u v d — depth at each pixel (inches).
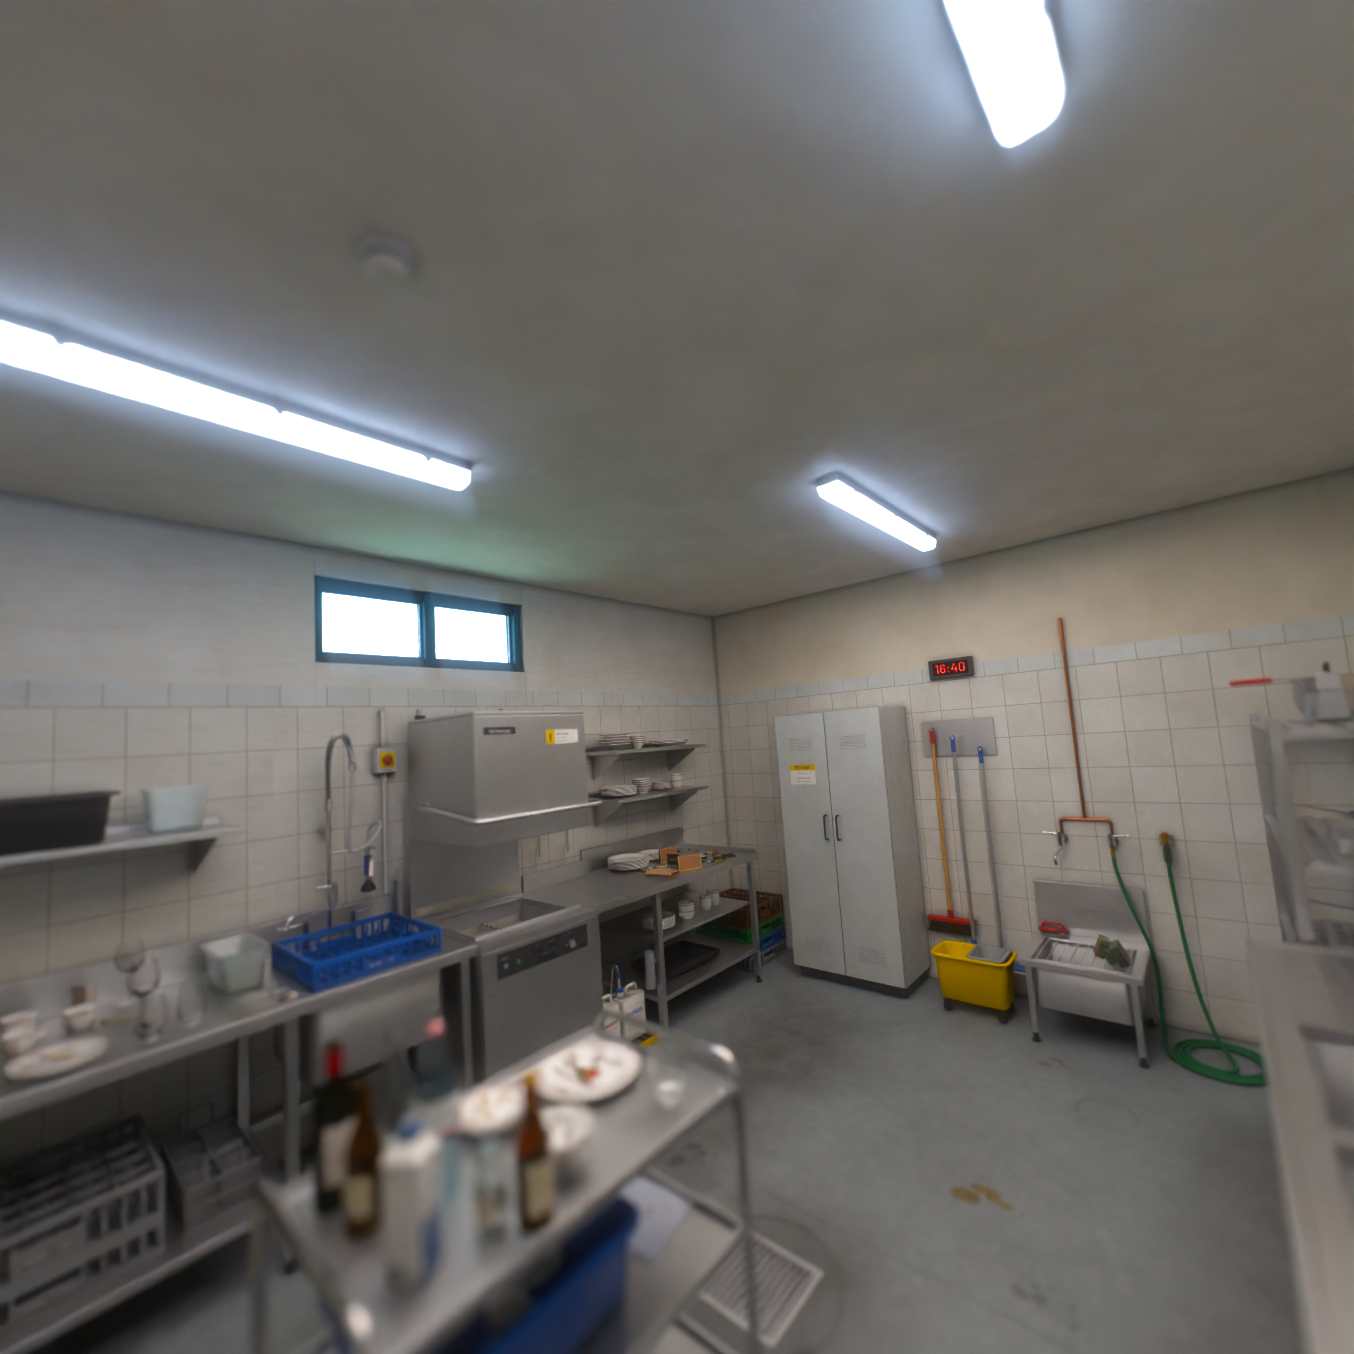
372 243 48.94
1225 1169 87.91
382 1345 35.41
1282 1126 46.37
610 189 46.32
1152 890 130.99
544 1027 110.82
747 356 67.85
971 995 138.41
